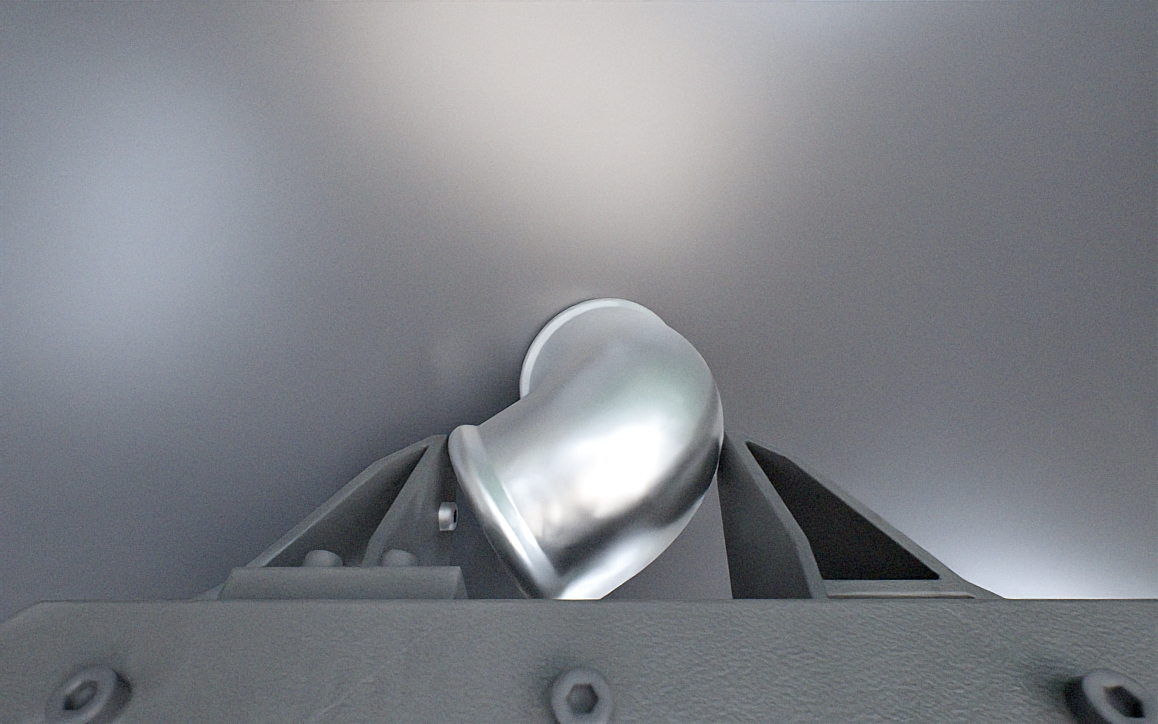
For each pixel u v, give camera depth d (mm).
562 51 136
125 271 125
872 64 157
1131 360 209
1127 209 192
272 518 146
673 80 144
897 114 162
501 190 140
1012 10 163
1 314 121
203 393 135
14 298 121
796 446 181
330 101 127
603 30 137
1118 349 206
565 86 138
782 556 84
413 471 103
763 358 170
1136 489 228
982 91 167
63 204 119
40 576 135
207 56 119
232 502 142
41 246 120
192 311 130
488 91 134
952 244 177
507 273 146
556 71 137
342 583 57
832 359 177
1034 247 186
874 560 95
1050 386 202
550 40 135
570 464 102
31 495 131
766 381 173
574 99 140
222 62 120
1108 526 229
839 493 98
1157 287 204
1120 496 226
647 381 112
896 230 171
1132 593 243
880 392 184
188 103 121
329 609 51
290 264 133
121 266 124
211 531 143
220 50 120
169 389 133
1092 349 203
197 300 130
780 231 162
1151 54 179
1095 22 171
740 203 157
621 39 139
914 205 171
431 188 136
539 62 136
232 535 144
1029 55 168
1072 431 211
